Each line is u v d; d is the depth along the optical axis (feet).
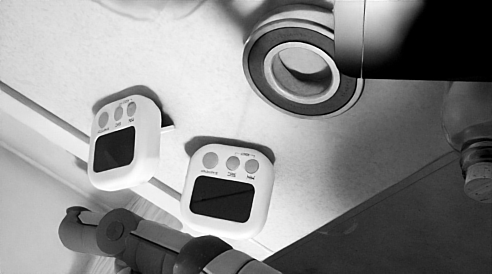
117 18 1.144
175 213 1.615
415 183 5.507
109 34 1.187
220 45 1.103
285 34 0.960
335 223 6.464
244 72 1.057
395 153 1.161
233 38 1.079
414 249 6.320
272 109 1.188
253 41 0.993
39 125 1.511
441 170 5.254
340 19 0.494
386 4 0.474
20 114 1.503
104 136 1.307
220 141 1.329
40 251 3.210
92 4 1.139
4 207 3.221
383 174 1.221
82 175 3.334
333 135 1.184
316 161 1.265
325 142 1.208
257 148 1.301
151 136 1.227
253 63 1.034
